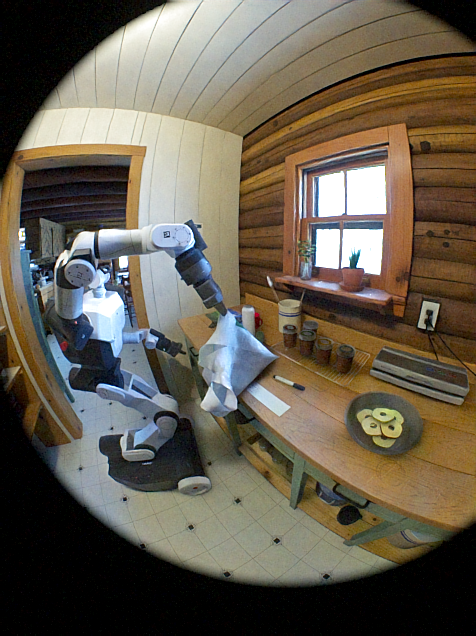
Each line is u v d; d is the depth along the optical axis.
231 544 0.303
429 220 0.590
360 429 0.395
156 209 1.000
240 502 0.576
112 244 0.290
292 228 1.061
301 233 1.086
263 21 0.277
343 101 0.694
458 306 0.538
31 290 0.569
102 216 2.901
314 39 0.379
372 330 0.816
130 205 0.854
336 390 0.568
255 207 1.348
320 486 0.547
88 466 0.387
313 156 0.874
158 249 0.360
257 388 0.576
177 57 0.383
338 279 0.954
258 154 1.258
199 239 0.467
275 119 1.041
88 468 0.373
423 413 0.401
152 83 0.495
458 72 0.260
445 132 0.424
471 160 0.392
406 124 0.541
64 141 0.386
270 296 1.328
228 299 1.550
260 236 1.313
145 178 0.889
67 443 0.420
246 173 1.373
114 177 1.319
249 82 0.682
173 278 1.177
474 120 0.327
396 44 0.304
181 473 0.575
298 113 0.917
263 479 0.752
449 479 0.171
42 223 1.434
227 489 0.649
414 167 0.565
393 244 0.681
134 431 0.667
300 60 0.523
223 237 1.423
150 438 0.619
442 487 0.161
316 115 0.821
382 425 0.379
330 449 0.345
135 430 0.671
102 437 0.499
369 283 0.834
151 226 0.345
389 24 0.208
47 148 0.304
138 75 0.393
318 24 0.289
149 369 1.660
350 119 0.701
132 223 0.890
